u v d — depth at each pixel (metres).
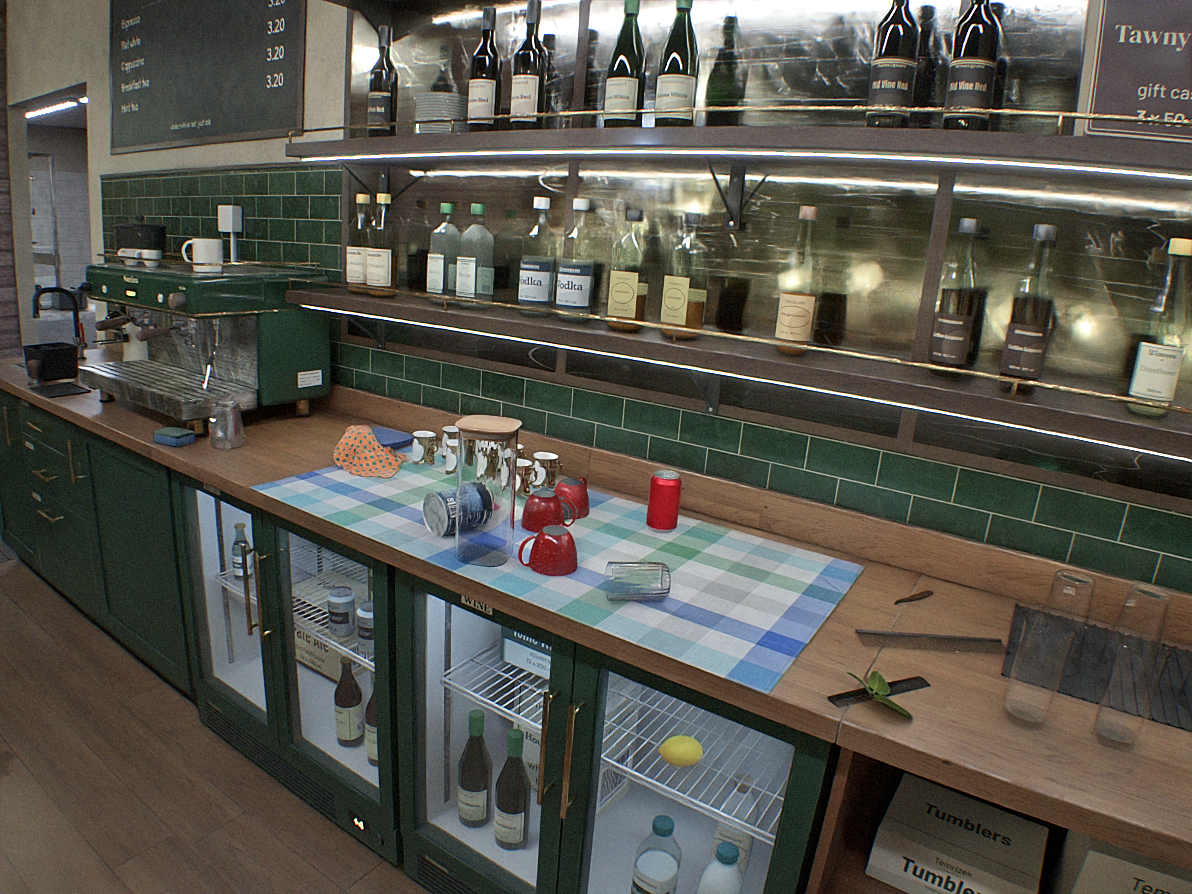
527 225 1.835
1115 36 0.980
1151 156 0.939
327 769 1.792
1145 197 1.127
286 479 1.712
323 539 1.596
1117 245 1.166
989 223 1.274
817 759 1.037
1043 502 1.311
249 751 2.018
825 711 0.977
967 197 1.285
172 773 1.956
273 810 1.872
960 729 0.946
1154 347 1.036
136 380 2.113
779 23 1.405
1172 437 0.992
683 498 1.714
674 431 1.718
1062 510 1.294
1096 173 1.079
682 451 1.716
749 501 1.624
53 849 1.635
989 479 1.358
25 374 2.625
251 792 1.926
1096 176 1.107
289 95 2.244
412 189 2.027
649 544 1.498
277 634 1.785
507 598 1.254
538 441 1.920
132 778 1.914
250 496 1.650
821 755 1.032
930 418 1.398
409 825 1.634
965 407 1.150
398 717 1.570
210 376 2.236
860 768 1.159
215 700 2.064
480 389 2.024
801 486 1.572
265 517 1.712
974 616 1.273
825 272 1.457
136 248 2.196
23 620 2.611
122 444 1.994
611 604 1.236
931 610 1.288
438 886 1.630
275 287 2.050
